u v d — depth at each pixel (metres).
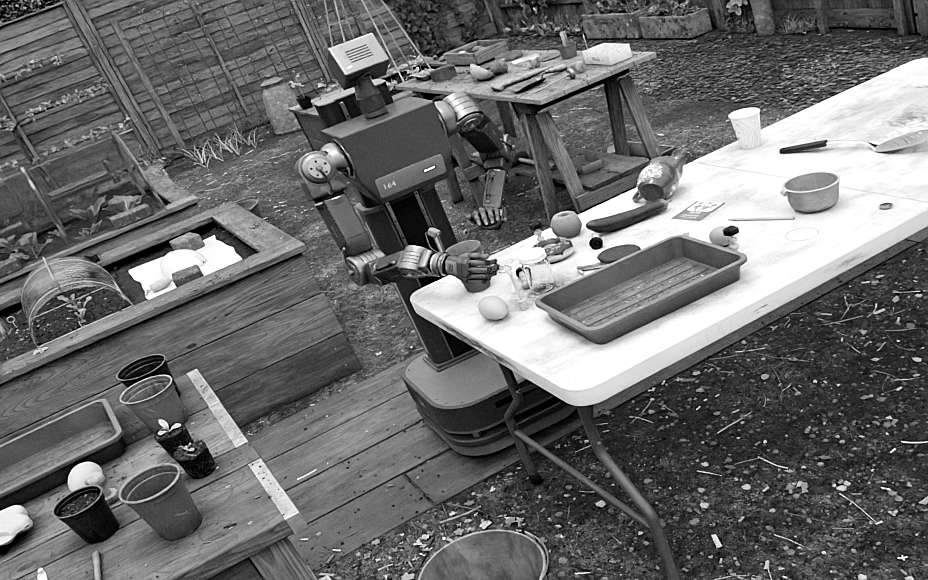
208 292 3.138
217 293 3.177
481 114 2.389
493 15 9.522
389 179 2.346
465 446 2.695
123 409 2.018
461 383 2.729
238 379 3.321
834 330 2.823
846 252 1.814
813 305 2.995
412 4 9.077
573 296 1.941
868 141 2.286
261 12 8.525
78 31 7.882
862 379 2.564
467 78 4.287
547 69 3.773
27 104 7.927
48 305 3.708
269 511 1.488
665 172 2.282
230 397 3.332
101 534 1.548
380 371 3.479
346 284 4.390
